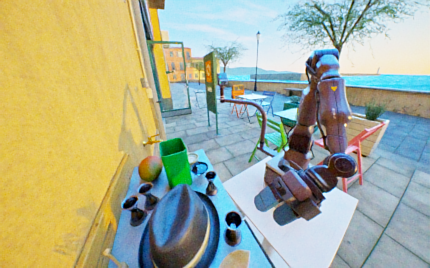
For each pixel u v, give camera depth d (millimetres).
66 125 287
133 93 1015
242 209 544
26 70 206
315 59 321
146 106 1525
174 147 562
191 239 275
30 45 218
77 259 226
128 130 734
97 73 485
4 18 175
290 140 479
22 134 185
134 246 324
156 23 4235
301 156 476
